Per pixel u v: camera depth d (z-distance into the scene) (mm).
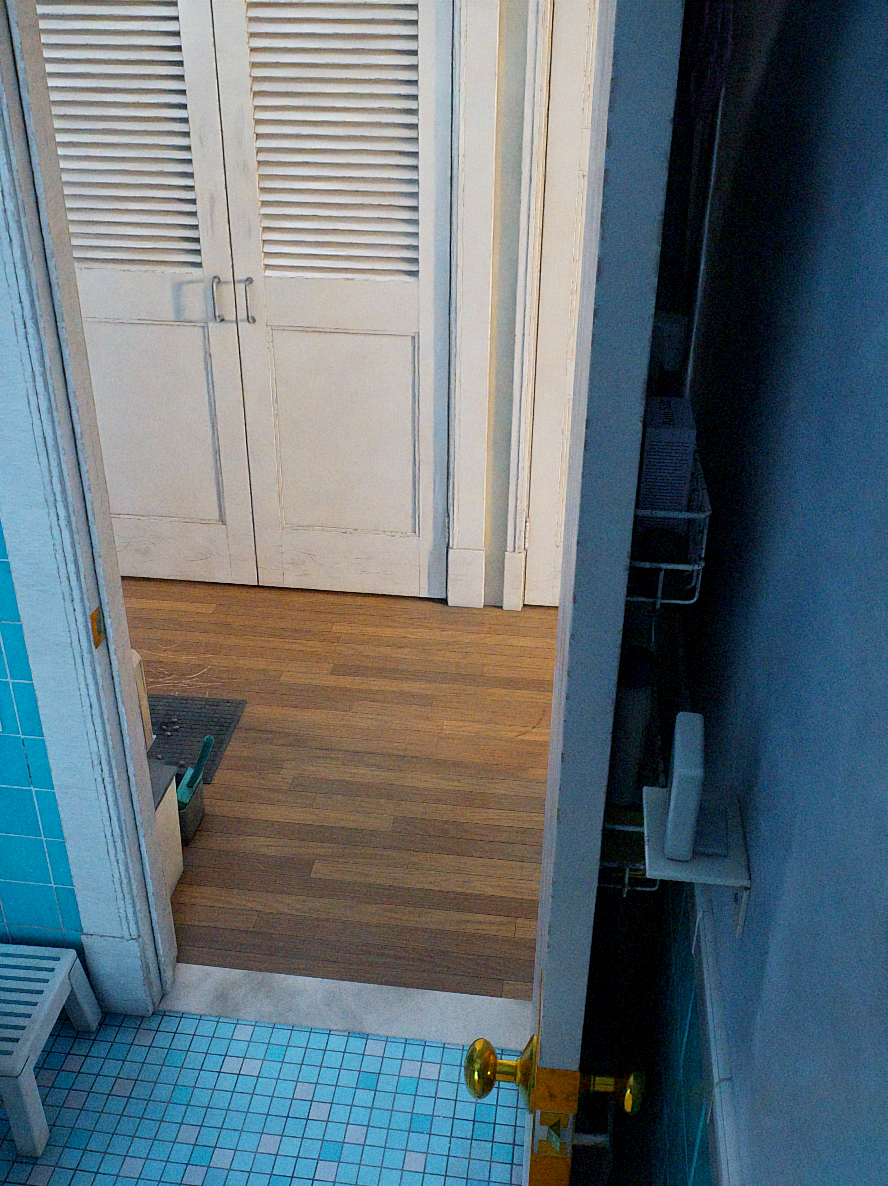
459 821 2656
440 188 2965
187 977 2237
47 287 1531
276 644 3336
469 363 3162
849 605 519
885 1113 415
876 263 513
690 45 741
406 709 3052
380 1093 2017
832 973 504
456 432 3262
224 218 3076
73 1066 2061
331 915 2391
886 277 494
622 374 671
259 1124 1961
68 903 2060
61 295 1547
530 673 3211
